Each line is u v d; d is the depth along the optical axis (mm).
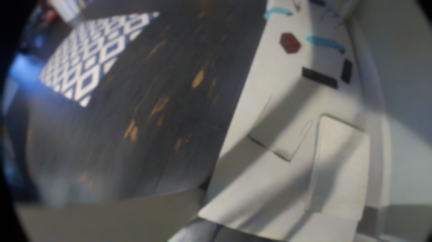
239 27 785
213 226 443
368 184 386
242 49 711
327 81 440
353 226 294
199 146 540
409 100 277
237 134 397
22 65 1078
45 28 1600
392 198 269
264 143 388
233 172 364
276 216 323
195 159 524
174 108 596
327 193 294
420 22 179
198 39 748
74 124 581
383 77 418
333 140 338
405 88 296
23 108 667
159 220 123
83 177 486
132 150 535
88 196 459
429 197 144
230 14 846
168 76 656
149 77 660
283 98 435
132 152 532
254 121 410
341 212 274
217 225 411
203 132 559
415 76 247
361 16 565
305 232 303
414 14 194
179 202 220
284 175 358
